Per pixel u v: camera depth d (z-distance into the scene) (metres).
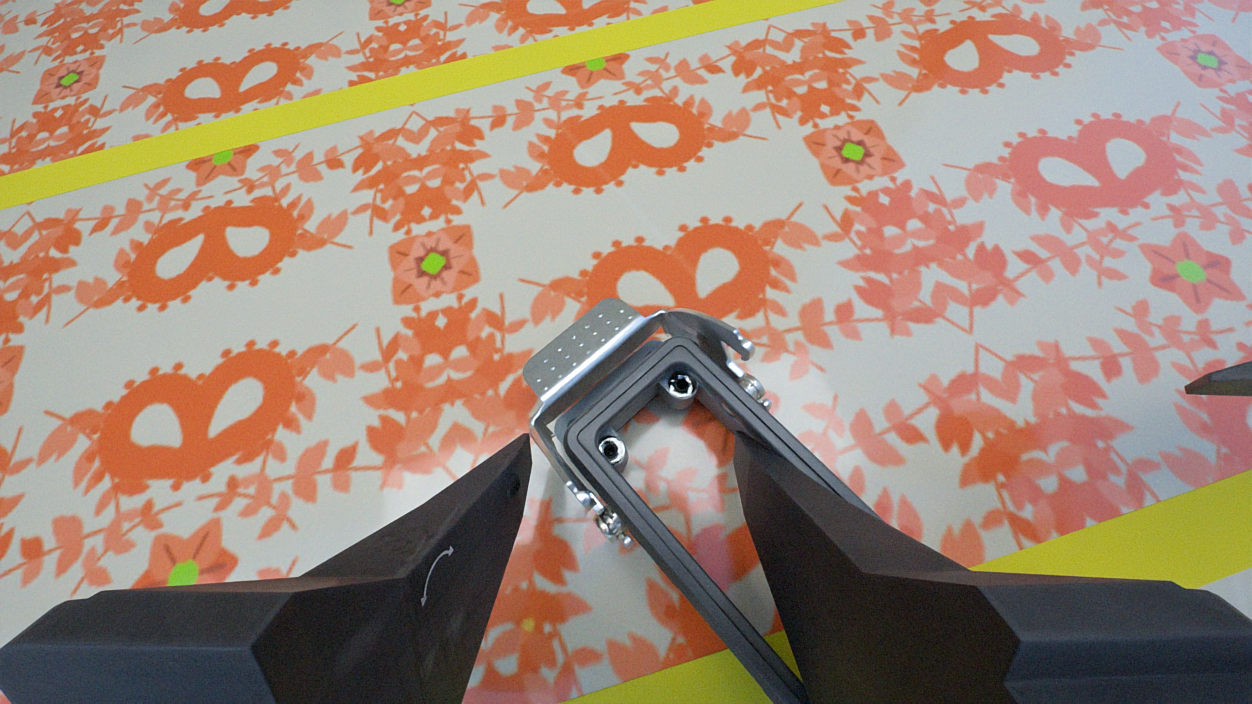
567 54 0.210
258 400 0.151
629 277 0.162
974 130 0.181
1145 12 0.204
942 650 0.052
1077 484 0.129
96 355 0.160
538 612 0.123
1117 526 0.124
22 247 0.181
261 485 0.140
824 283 0.158
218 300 0.167
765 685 0.091
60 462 0.145
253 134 0.199
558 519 0.132
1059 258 0.157
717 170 0.179
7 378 0.158
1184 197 0.165
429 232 0.174
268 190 0.186
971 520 0.126
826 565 0.076
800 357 0.148
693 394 0.124
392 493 0.137
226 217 0.182
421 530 0.078
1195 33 0.198
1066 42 0.199
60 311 0.168
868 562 0.069
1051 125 0.181
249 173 0.191
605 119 0.193
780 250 0.164
